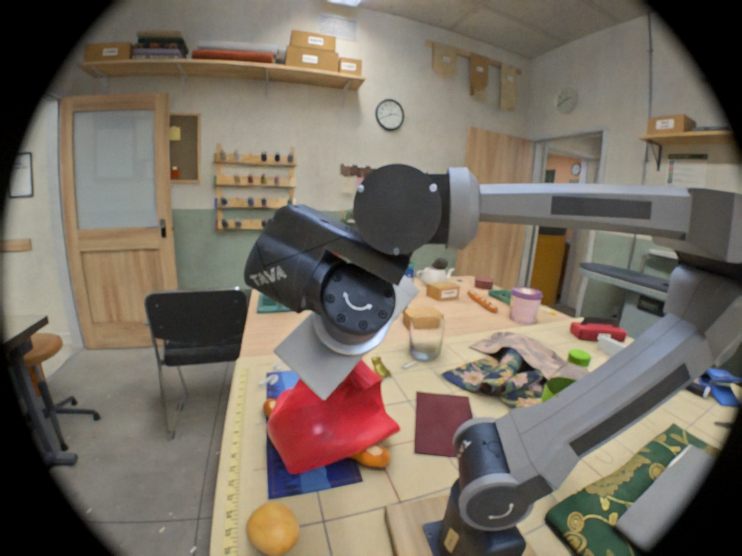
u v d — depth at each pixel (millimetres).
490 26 2503
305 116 2480
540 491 209
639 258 2155
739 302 159
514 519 219
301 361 263
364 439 414
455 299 1314
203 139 2263
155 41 1751
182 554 885
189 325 1409
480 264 3270
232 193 2444
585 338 872
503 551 216
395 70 2617
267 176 2504
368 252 206
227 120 2287
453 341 857
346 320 212
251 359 697
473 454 252
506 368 623
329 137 2589
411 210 185
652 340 214
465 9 2285
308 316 278
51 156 1787
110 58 1663
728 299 166
